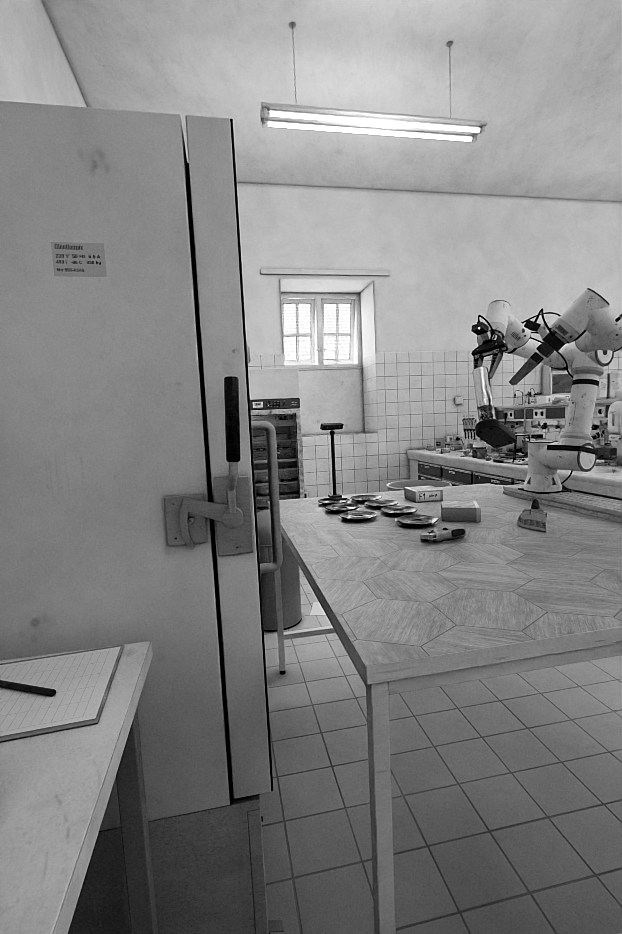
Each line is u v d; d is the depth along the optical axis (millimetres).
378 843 761
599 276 5526
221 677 956
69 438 842
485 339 1583
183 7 2664
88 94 3317
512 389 5437
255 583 936
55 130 790
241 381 892
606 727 1819
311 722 1933
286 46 2976
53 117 788
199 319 904
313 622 2887
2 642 853
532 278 5358
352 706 2027
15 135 780
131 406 857
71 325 824
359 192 4875
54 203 801
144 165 823
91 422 846
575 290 5482
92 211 813
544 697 2028
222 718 950
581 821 1411
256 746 970
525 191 5107
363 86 3368
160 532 889
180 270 851
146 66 3086
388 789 755
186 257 851
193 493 895
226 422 830
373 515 1753
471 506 1639
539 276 5373
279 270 4770
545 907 1173
